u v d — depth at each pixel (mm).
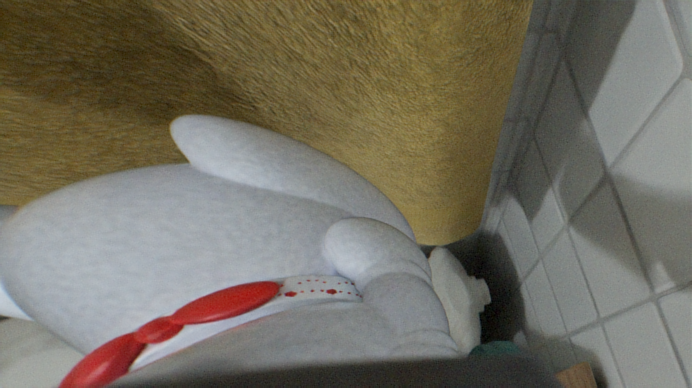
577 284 417
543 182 423
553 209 419
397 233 122
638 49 240
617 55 258
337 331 89
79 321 108
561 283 458
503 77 203
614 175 297
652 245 278
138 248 107
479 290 524
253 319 96
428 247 679
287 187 122
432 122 192
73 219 111
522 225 528
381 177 238
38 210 115
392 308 100
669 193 248
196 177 119
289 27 159
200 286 104
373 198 143
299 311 93
